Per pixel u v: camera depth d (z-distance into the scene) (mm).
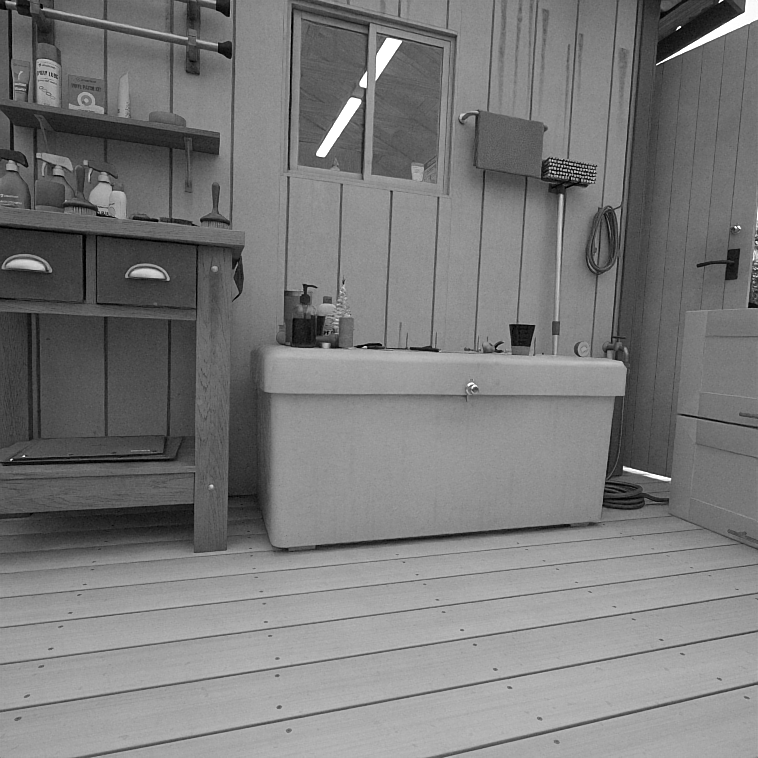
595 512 1787
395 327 2124
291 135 1974
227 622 1113
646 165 2416
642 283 2601
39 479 1322
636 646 1086
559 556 1536
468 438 1601
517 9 2163
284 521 1452
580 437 1731
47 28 1636
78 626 1075
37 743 770
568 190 2318
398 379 1481
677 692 945
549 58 2230
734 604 1286
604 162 2363
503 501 1667
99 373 1804
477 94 2143
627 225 2417
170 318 1379
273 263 1952
